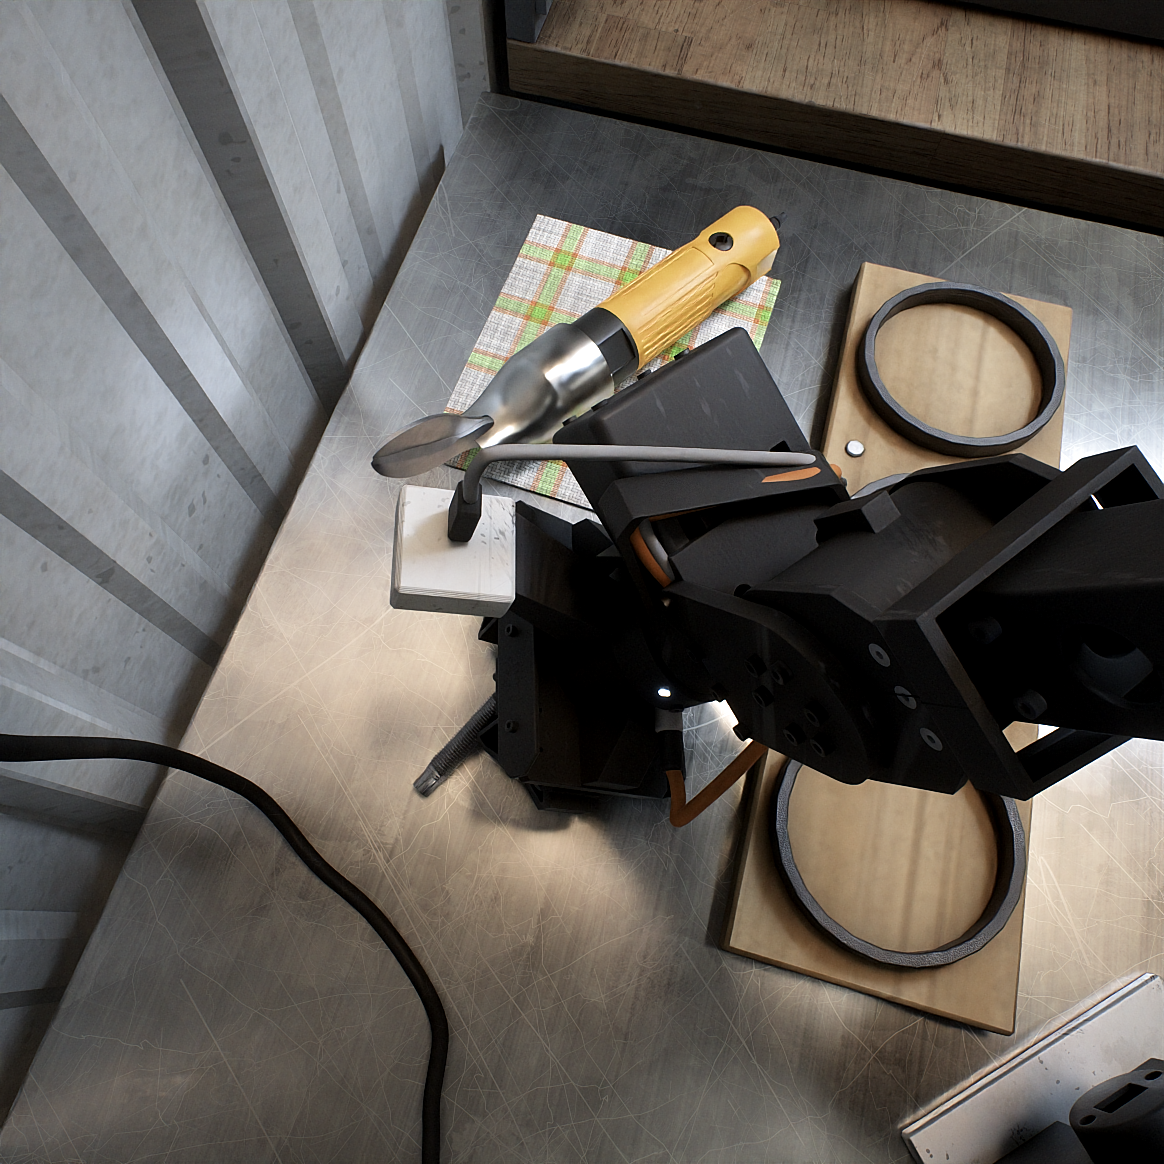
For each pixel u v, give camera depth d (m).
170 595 0.409
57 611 0.344
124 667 0.399
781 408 0.269
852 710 0.197
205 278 0.382
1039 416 0.439
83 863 0.408
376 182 0.508
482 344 0.485
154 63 0.317
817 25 0.592
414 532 0.254
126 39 0.302
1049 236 0.523
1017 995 0.349
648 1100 0.348
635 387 0.263
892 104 0.564
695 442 0.260
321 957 0.366
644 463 0.256
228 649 0.418
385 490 0.452
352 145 0.468
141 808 0.408
